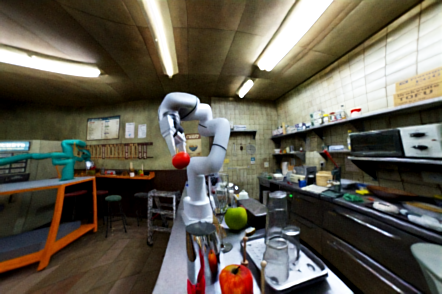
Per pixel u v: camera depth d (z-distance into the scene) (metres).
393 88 1.000
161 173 2.557
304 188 1.452
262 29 1.022
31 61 1.245
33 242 1.395
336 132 1.488
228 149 2.802
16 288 1.212
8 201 1.740
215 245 0.270
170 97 0.500
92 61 1.230
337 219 0.975
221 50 1.387
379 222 0.753
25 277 1.289
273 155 2.958
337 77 1.377
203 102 2.779
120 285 1.036
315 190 1.315
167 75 1.836
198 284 0.225
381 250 0.766
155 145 2.572
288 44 1.139
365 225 0.808
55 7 0.855
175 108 0.525
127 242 1.536
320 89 1.685
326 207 1.102
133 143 2.477
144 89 2.143
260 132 2.938
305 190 1.441
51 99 2.036
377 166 1.073
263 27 0.997
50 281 1.193
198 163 0.614
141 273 1.111
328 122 1.448
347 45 1.166
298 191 1.557
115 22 0.886
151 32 0.970
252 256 0.325
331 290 0.233
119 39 1.008
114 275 1.117
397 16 1.013
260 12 0.858
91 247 1.466
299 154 2.169
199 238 0.260
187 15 0.865
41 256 1.326
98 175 2.004
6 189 1.344
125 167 2.429
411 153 0.762
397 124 0.979
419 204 0.818
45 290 1.134
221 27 1.014
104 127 2.365
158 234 1.878
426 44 0.922
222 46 1.312
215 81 2.177
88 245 1.503
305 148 2.169
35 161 1.859
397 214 0.725
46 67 1.256
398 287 0.747
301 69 1.646
